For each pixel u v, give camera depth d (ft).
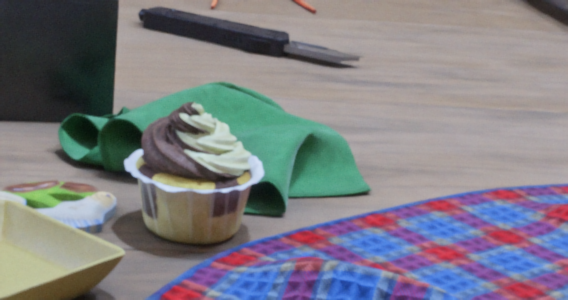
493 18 4.317
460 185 2.589
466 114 3.112
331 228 2.257
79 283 1.857
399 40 3.836
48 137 2.614
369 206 2.415
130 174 2.450
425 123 2.999
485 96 3.299
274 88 3.162
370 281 1.878
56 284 1.806
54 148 2.551
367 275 1.886
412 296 1.848
